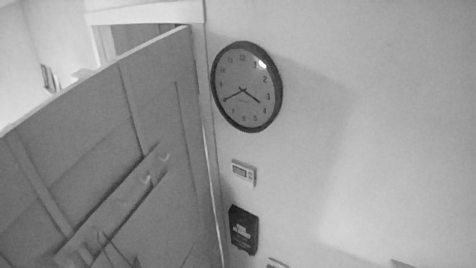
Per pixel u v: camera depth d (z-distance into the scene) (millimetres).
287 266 1173
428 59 433
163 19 828
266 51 681
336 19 528
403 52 465
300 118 722
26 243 354
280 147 822
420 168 553
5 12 1846
